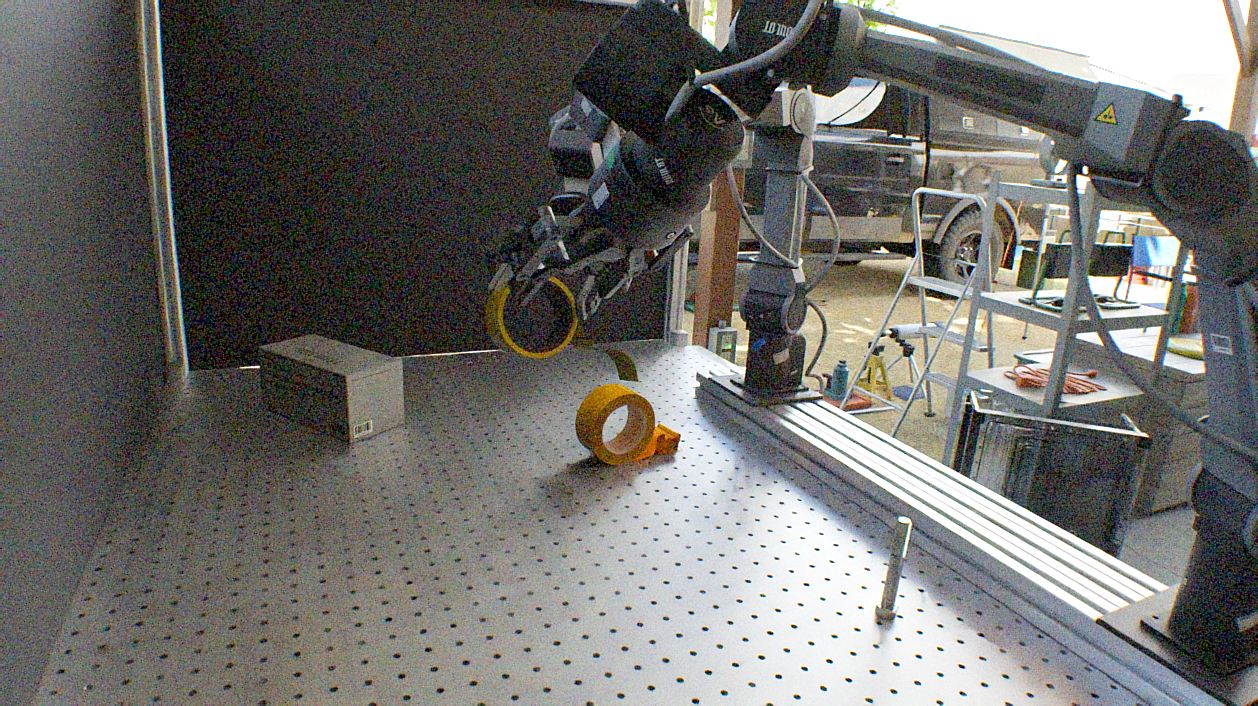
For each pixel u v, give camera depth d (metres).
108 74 0.861
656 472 0.941
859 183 5.893
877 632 0.644
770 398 1.091
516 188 1.348
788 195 1.042
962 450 2.347
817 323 5.488
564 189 0.726
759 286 1.099
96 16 0.803
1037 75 0.438
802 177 1.019
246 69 1.123
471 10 1.231
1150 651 0.548
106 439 0.779
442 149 1.277
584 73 0.453
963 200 6.361
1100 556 0.699
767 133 1.031
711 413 1.152
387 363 1.002
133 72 1.006
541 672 0.578
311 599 0.648
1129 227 8.761
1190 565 0.554
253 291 1.218
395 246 1.291
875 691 0.570
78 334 0.704
